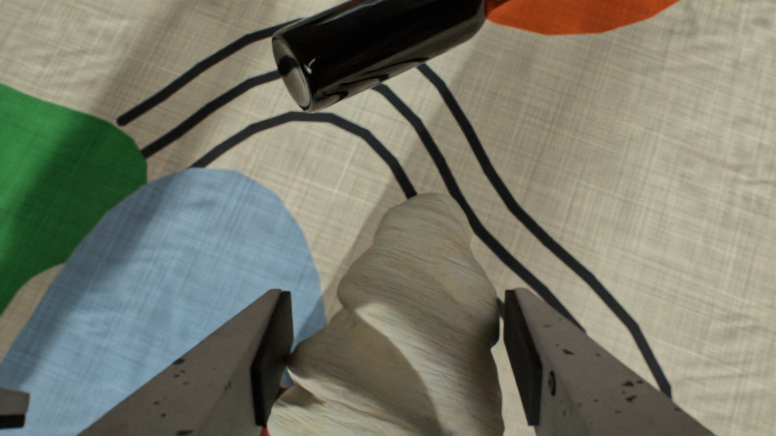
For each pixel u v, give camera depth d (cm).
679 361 42.2
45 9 47.0
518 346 12.6
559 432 10.2
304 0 47.8
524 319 13.0
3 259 42.4
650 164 45.5
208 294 42.3
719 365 42.2
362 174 44.6
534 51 47.4
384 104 46.0
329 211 43.9
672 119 46.4
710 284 43.5
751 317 43.0
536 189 44.8
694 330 42.7
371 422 11.8
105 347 41.2
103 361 41.0
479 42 47.4
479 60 47.1
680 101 46.8
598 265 43.6
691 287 43.4
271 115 45.5
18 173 43.9
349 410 11.9
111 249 42.8
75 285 42.1
